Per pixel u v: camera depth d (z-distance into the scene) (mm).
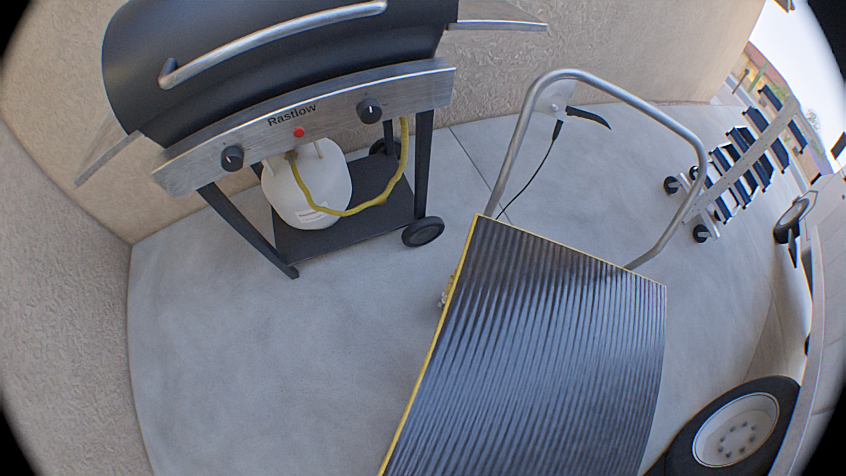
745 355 776
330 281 1055
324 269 1078
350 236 1000
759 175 614
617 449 271
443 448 297
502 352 362
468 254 434
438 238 1156
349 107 425
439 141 1428
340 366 904
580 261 430
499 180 486
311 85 402
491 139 1452
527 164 1375
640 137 1612
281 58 341
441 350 363
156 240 1104
